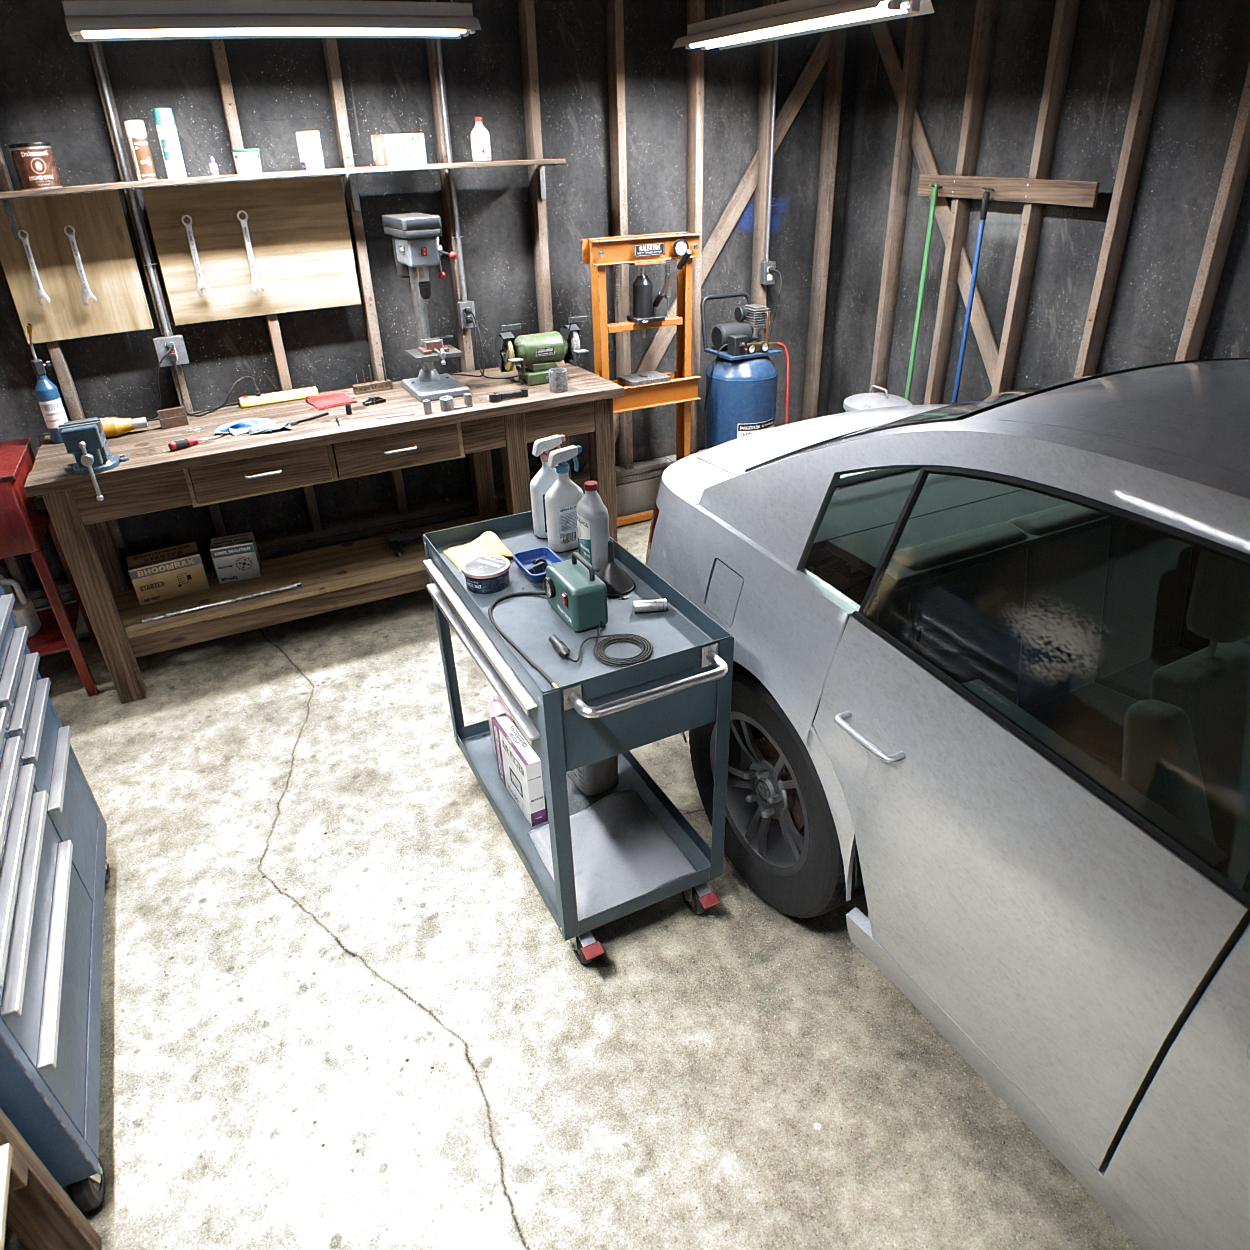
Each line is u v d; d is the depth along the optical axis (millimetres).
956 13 3543
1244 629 1283
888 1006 1960
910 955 1675
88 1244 1478
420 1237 1547
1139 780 1342
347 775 2745
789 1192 1605
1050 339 3572
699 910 2176
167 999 2010
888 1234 1531
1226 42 2661
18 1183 1297
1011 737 1355
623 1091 1797
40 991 1493
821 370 4870
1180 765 1286
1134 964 1182
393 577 3516
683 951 2116
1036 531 1984
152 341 3275
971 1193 1588
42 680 2036
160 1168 1656
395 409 3279
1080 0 3055
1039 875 1312
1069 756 1317
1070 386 1682
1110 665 2262
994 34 3412
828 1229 1543
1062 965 1295
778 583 1864
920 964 1652
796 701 1811
